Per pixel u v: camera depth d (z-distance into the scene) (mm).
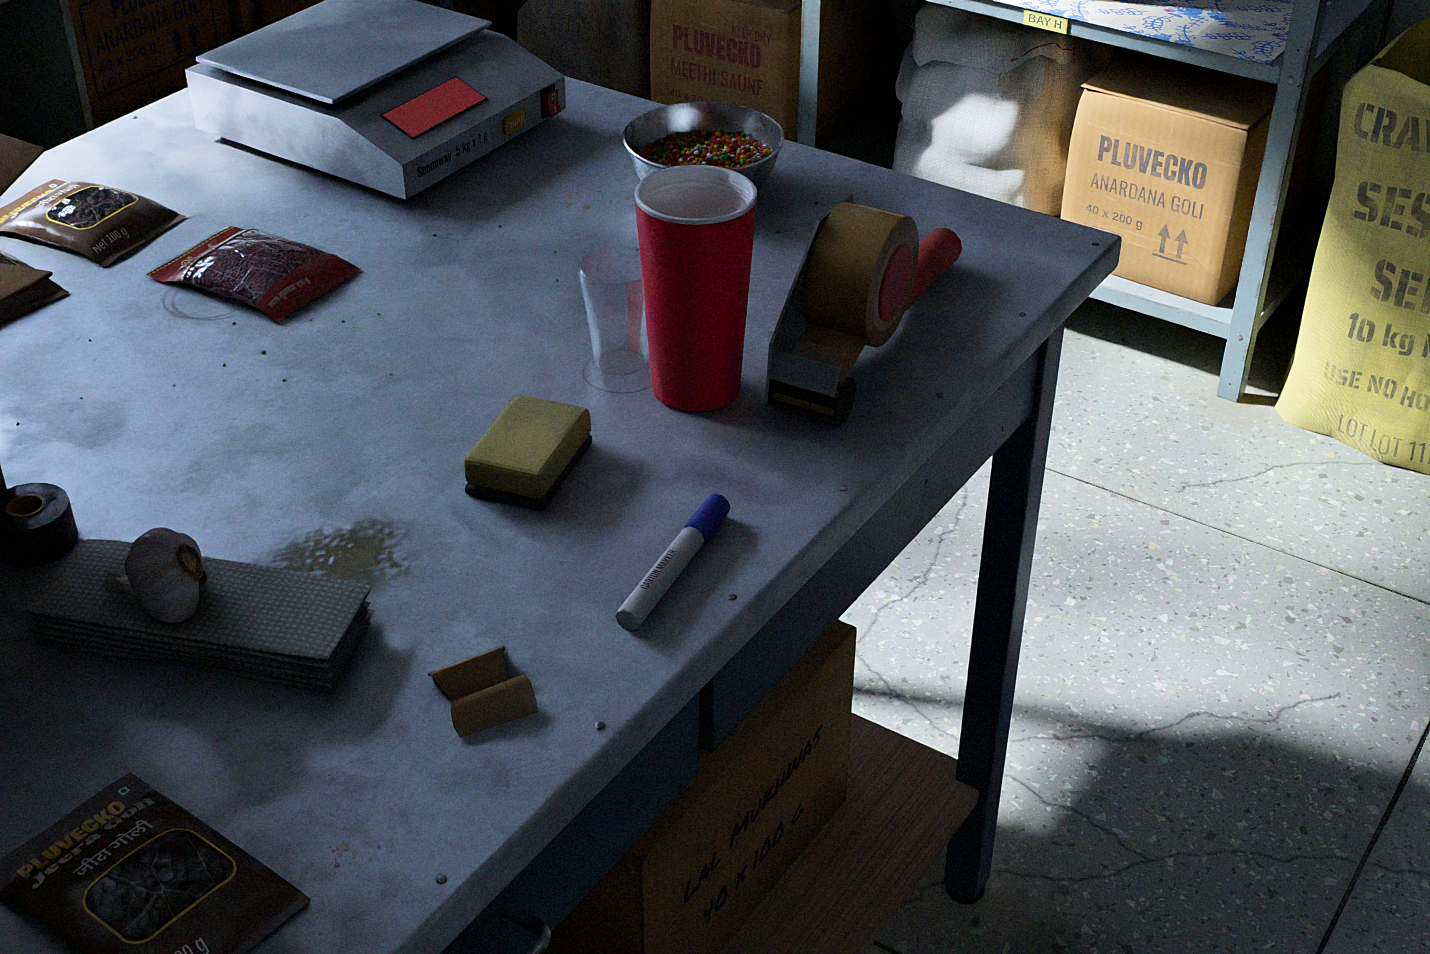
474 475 1240
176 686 1095
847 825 1871
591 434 1315
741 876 1718
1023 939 1981
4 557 1184
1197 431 2782
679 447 1303
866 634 2391
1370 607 2444
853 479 1273
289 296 1451
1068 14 2690
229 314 1449
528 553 1202
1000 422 1564
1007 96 2924
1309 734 2244
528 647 1126
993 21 2904
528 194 1622
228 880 946
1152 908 2018
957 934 1986
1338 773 2190
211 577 1132
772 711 1662
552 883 1121
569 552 1203
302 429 1318
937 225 1580
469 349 1409
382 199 1612
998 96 2935
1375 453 2708
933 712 2272
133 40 3424
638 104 1779
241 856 962
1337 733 2246
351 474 1273
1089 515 2607
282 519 1230
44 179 1638
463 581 1178
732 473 1278
